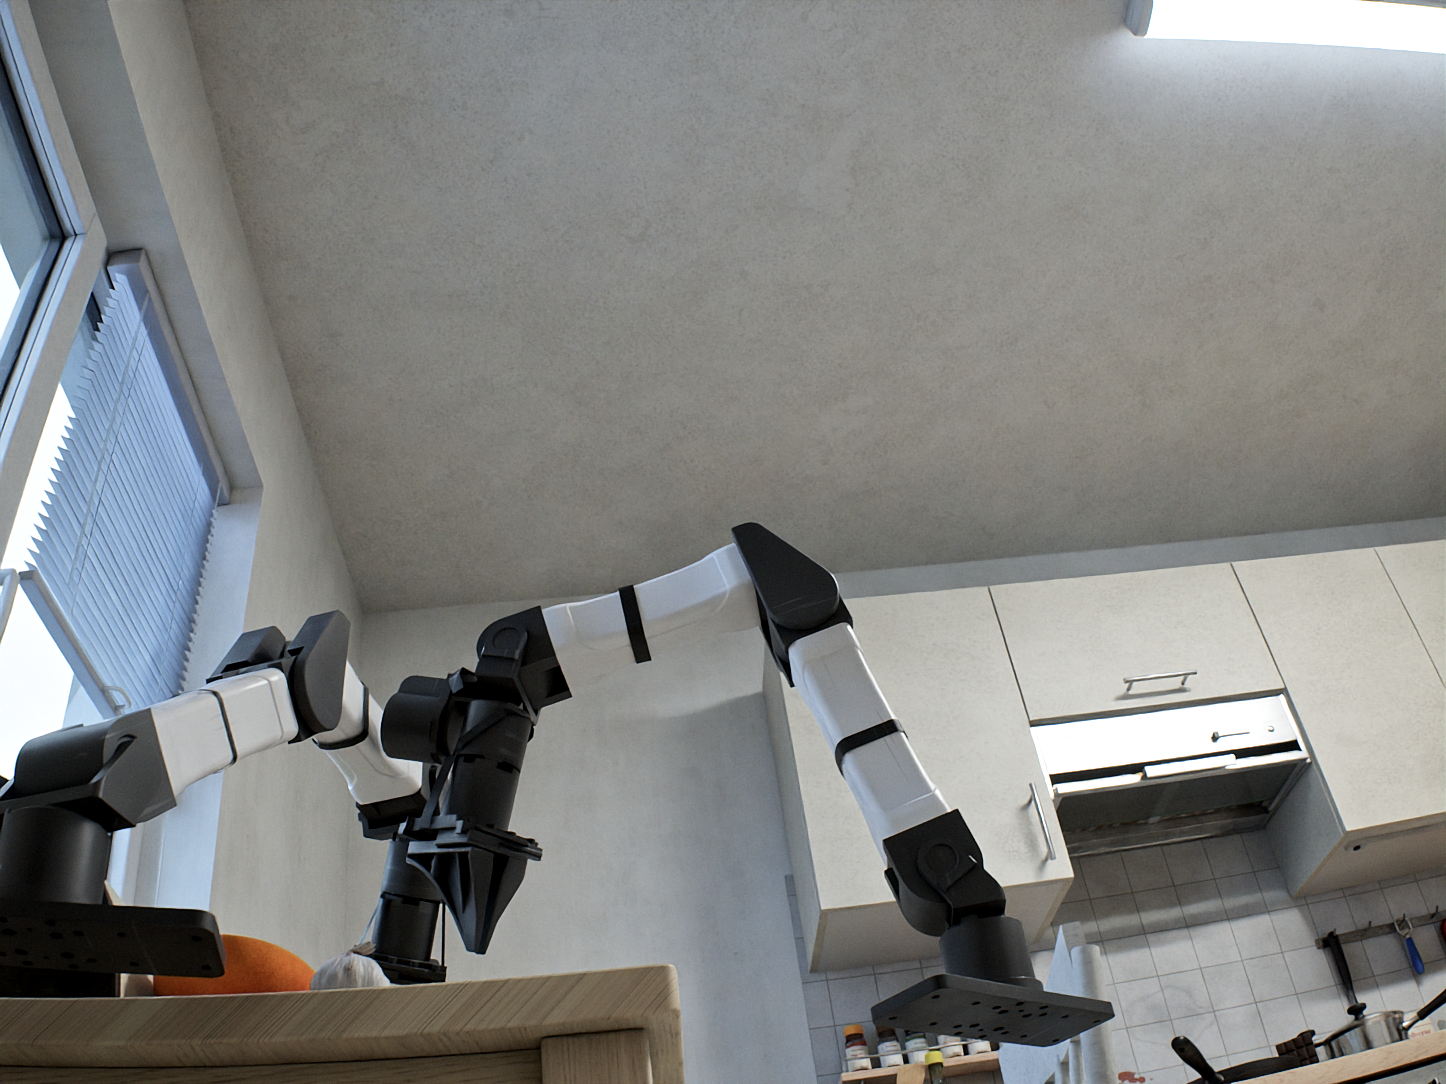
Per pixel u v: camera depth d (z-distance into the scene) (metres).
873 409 2.870
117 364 1.829
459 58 2.105
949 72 2.240
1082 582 2.870
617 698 3.042
